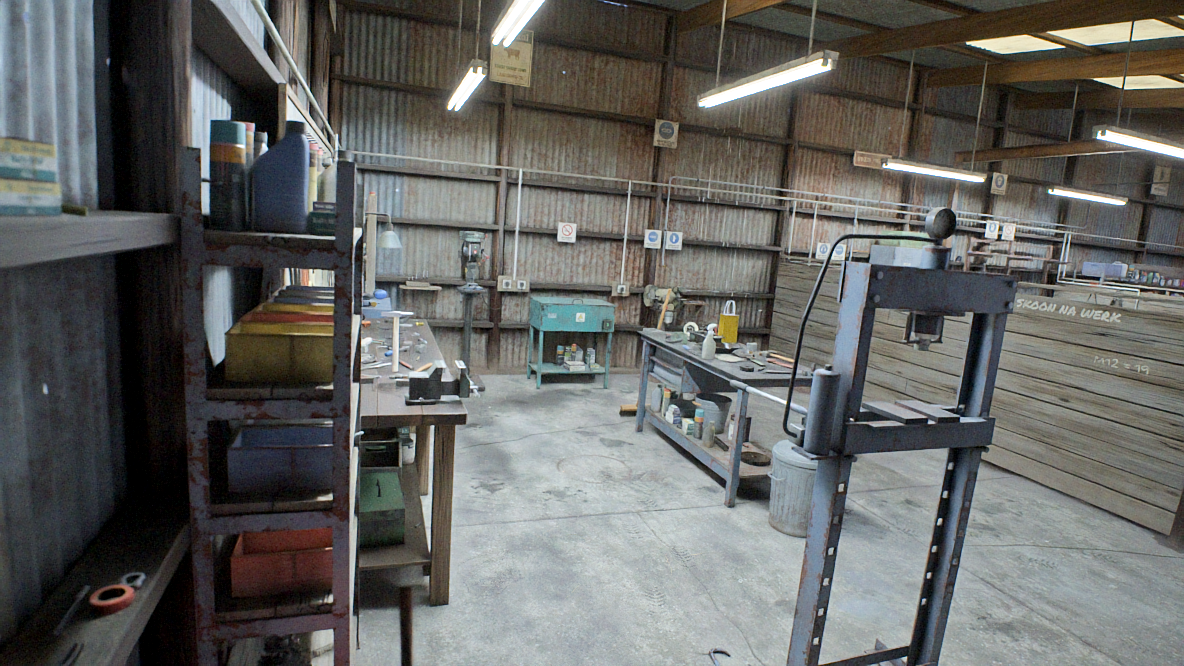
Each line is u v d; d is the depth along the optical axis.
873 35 6.494
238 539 1.354
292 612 1.302
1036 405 4.626
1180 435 3.731
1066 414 4.411
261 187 1.236
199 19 1.409
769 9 6.388
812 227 8.010
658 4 6.799
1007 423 4.846
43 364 0.927
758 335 8.018
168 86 1.172
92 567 1.024
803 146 7.623
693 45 7.046
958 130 8.509
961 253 8.898
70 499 1.027
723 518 3.736
